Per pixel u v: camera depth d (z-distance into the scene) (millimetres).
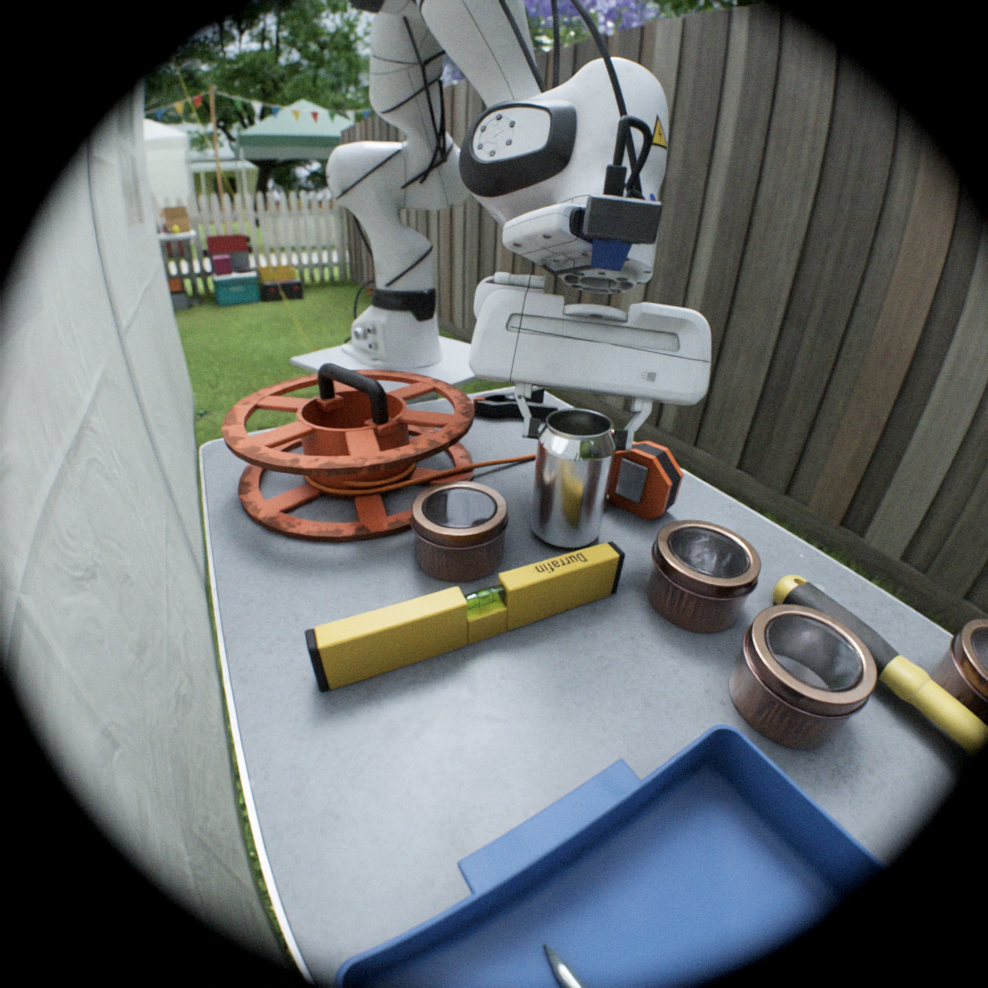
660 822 227
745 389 1674
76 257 560
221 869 489
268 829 215
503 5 373
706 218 1640
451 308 3539
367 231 815
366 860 208
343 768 247
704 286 1725
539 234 330
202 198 4435
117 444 636
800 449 1548
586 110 348
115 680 409
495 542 376
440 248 3464
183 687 643
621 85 337
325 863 204
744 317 1620
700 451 1910
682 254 1754
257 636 320
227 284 4357
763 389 1627
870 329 1279
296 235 5104
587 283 408
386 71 623
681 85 1555
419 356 910
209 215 4559
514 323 389
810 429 1506
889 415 1287
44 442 379
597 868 208
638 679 309
